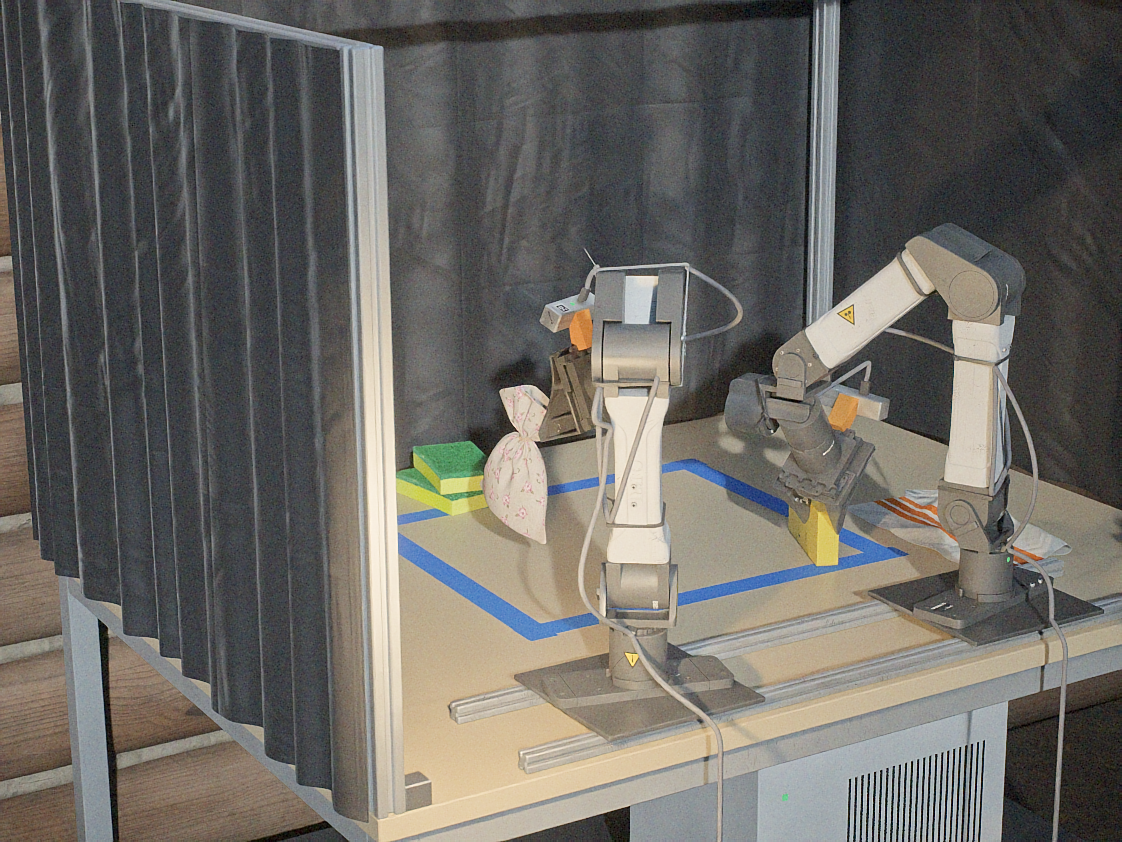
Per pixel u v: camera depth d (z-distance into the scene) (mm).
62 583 2991
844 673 2470
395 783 2179
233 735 2518
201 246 2283
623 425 2306
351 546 2098
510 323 3324
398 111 3138
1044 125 3102
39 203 2718
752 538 2966
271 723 2304
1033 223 3154
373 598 2116
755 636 2580
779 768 2765
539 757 2276
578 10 3245
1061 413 3164
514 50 3215
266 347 2187
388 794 2185
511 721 2402
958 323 2564
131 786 3228
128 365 2553
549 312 2630
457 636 2639
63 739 3137
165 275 2399
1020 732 4135
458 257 3230
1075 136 3059
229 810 3297
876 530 2994
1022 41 3128
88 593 2766
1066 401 3155
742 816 2797
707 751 2374
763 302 3541
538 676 2453
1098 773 3965
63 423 2786
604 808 2333
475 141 3217
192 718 3238
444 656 2580
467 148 3207
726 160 3448
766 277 3534
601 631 2651
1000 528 2668
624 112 3337
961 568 2649
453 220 3210
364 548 2120
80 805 3073
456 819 2226
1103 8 2984
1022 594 2660
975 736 2930
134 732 3196
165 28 2310
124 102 2449
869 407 2809
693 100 3377
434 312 3235
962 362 2582
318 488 2152
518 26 3207
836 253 3567
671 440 3401
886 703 2493
